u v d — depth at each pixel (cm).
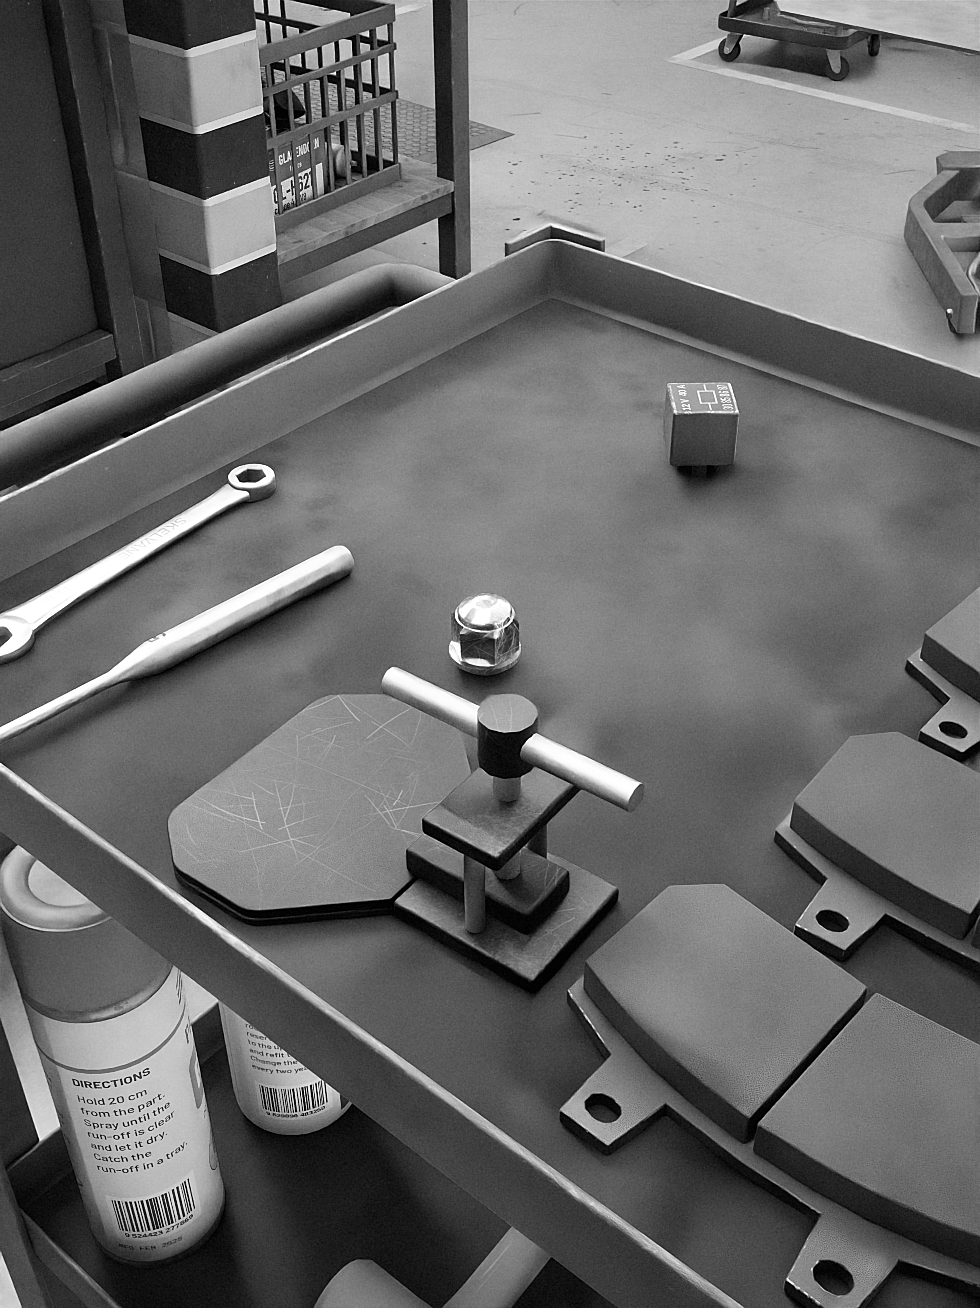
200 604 55.7
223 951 39.2
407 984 41.4
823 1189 35.5
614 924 43.1
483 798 40.6
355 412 67.4
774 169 328.2
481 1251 71.7
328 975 41.7
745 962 39.9
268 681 52.1
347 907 43.0
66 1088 63.2
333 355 66.7
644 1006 38.7
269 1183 74.7
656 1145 37.3
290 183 250.8
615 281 74.2
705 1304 31.3
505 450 64.6
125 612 55.3
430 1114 35.7
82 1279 67.6
